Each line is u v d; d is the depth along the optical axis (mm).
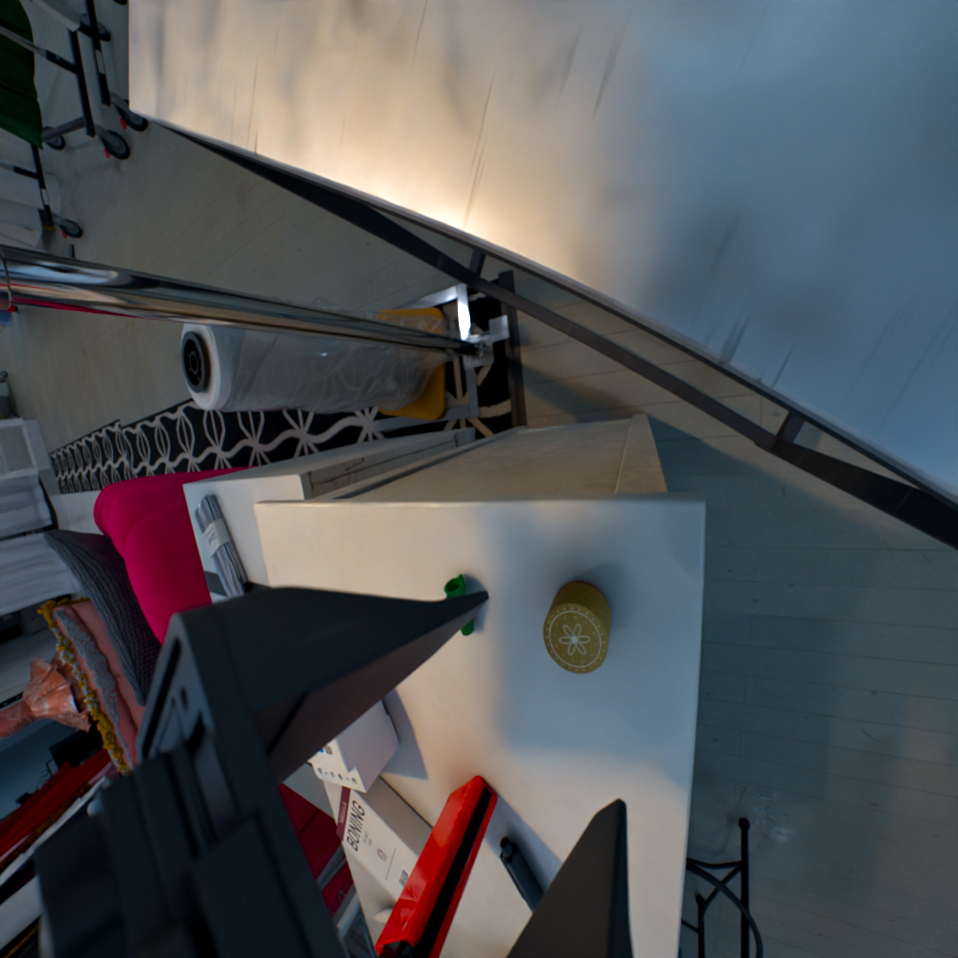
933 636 671
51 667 3744
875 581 704
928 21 80
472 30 134
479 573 211
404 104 153
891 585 691
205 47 204
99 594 994
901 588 683
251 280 1417
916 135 86
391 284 1107
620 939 65
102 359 2423
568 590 174
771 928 971
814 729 816
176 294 304
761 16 95
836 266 101
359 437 1296
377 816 284
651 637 172
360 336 545
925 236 90
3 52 1325
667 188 118
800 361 111
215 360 523
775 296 110
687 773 177
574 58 121
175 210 1589
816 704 804
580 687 196
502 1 126
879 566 696
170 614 951
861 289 99
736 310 116
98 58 1371
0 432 4309
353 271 1164
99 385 2560
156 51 228
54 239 2488
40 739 5749
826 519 727
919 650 687
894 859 781
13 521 4391
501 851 249
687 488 850
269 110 190
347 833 320
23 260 212
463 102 142
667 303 126
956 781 693
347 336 522
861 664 744
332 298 1230
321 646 63
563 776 215
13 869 3252
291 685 55
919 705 703
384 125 160
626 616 176
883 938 826
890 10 83
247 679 50
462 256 983
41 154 2257
